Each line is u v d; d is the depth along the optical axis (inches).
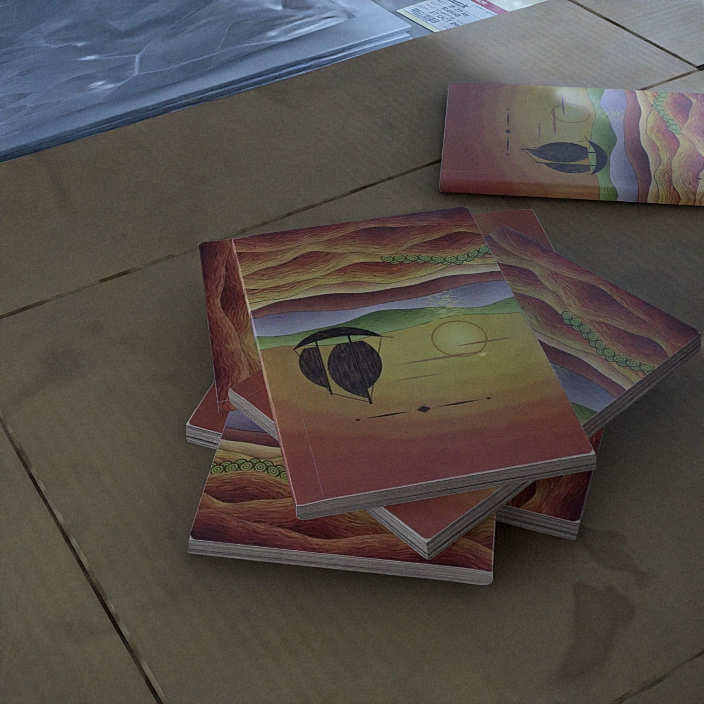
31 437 22.21
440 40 35.06
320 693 17.83
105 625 18.85
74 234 27.42
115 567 19.77
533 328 22.08
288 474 18.80
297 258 23.25
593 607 18.99
